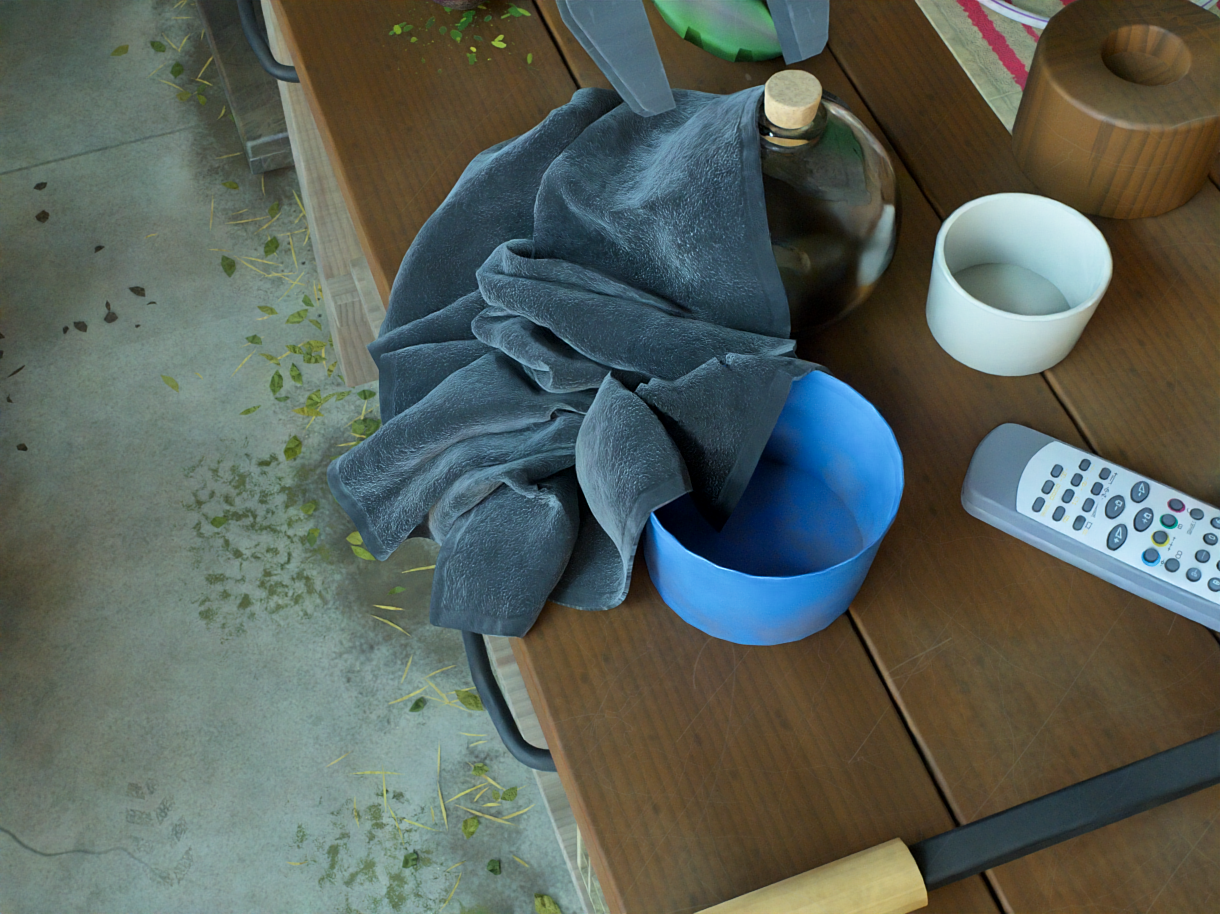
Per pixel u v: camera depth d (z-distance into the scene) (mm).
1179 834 684
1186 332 833
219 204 2072
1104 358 826
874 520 745
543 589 743
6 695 1688
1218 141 845
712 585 697
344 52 970
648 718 721
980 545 766
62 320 1971
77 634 1726
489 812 1601
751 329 783
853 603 750
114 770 1637
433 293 851
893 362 828
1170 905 667
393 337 834
